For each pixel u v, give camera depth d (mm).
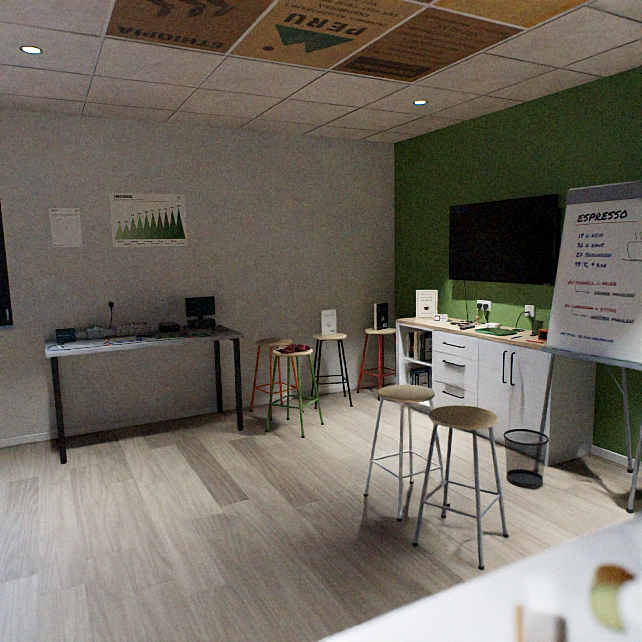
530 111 3923
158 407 4599
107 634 2048
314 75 3231
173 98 3652
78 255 4170
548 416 3463
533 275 3910
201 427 4425
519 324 4182
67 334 3974
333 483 3319
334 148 5109
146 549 2628
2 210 3900
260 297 4926
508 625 786
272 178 4849
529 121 3938
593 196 3140
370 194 5355
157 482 3388
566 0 2327
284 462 3662
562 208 3753
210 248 4654
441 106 4012
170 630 2062
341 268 5295
